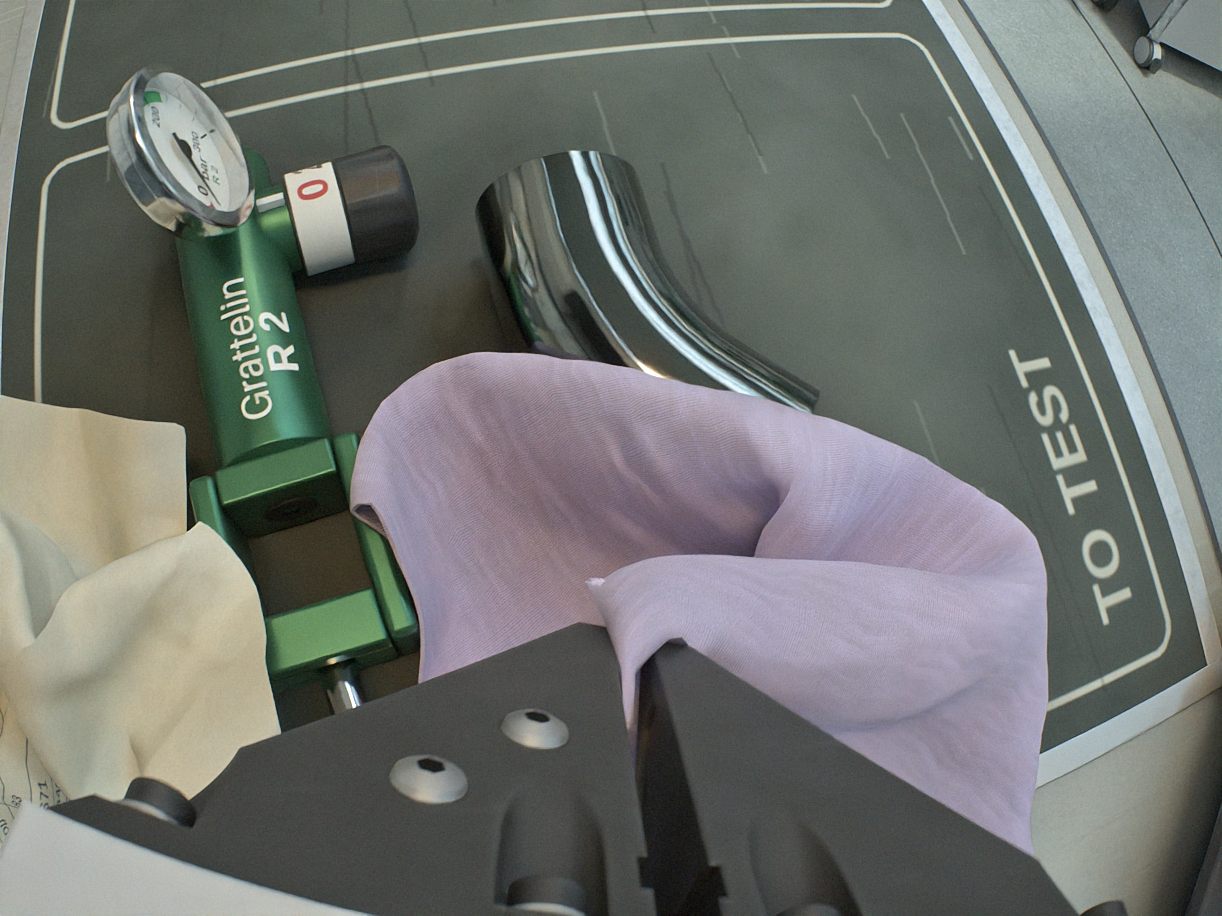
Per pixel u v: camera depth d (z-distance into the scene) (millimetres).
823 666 135
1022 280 250
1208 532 235
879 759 190
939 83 272
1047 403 238
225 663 164
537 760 78
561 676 98
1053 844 199
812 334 234
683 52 261
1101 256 261
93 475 191
